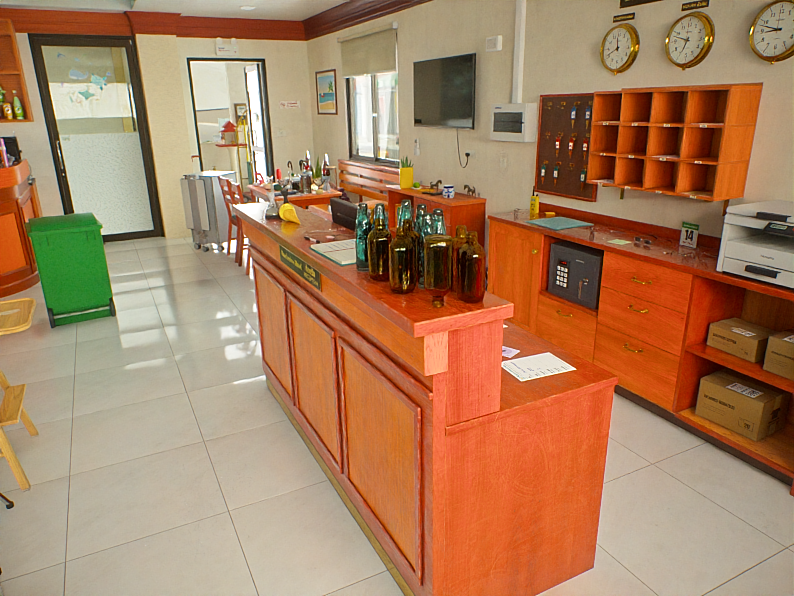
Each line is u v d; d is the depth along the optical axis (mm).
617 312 3111
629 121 3144
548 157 3949
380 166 6326
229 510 2406
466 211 4650
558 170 3883
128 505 2450
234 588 2014
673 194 2902
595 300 3283
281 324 2838
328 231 2416
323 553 2163
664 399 2926
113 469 2698
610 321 3167
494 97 4395
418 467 1638
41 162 6786
